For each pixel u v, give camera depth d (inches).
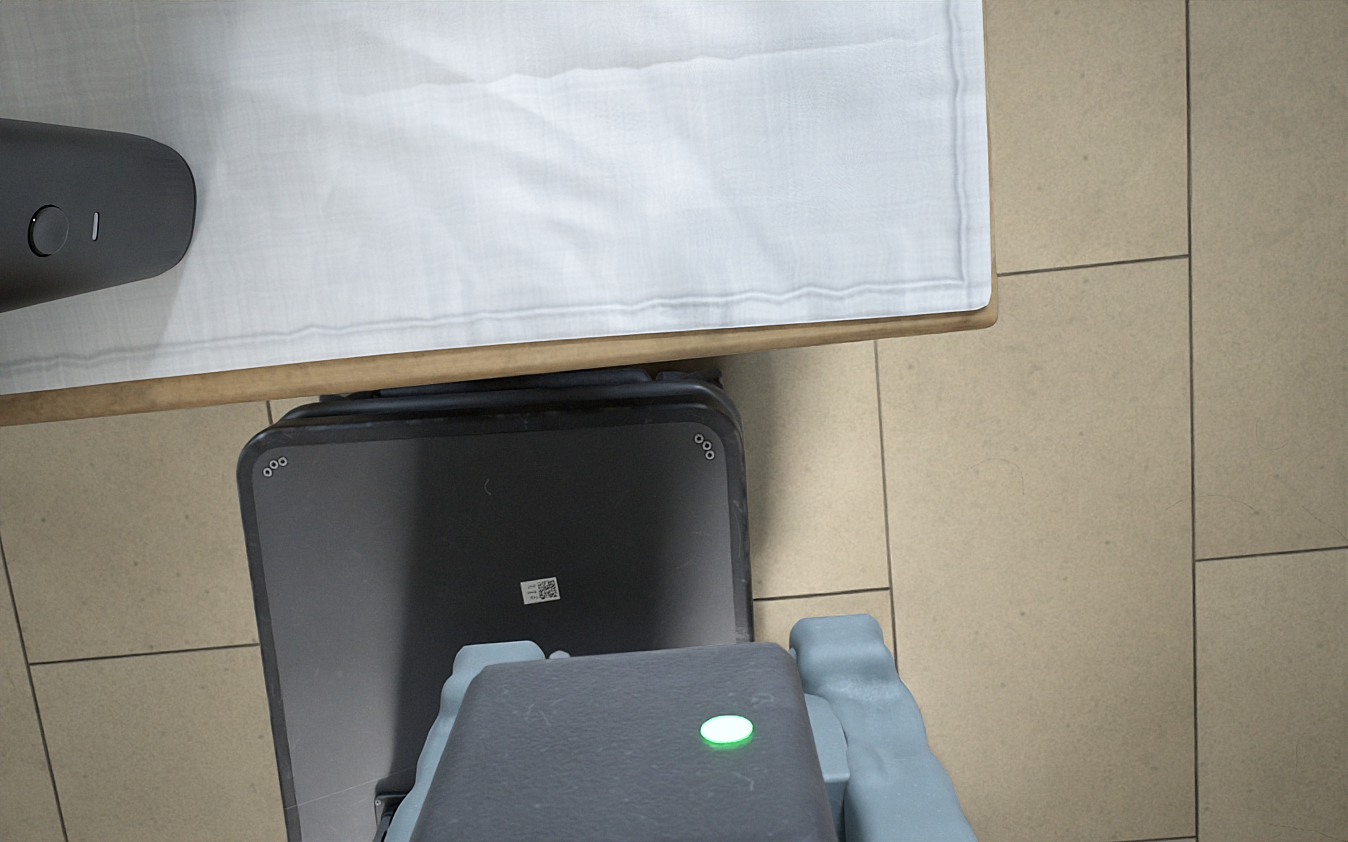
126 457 45.69
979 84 11.76
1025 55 41.73
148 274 11.58
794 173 11.99
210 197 12.21
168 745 48.12
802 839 3.09
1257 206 42.54
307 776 37.46
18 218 8.77
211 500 45.94
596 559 35.72
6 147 8.74
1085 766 47.12
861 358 44.08
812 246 12.13
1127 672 46.27
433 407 37.99
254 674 47.37
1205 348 43.63
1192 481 44.71
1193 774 47.06
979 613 45.96
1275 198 42.47
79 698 47.81
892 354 44.01
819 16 11.66
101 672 47.55
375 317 12.41
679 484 35.17
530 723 3.84
